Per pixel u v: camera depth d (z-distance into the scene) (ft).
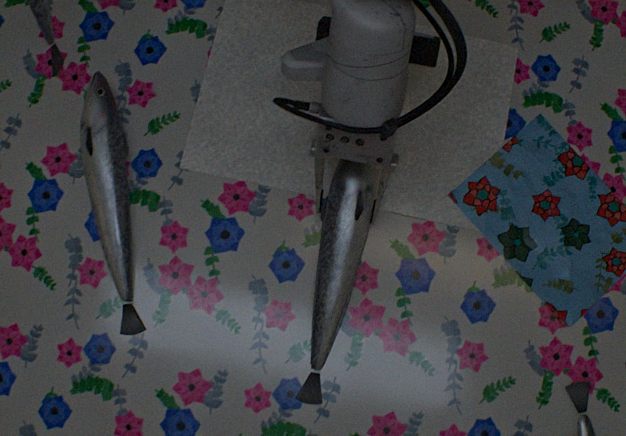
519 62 3.022
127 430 2.754
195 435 2.752
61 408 2.767
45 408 2.766
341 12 2.143
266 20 3.043
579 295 2.844
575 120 2.978
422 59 2.691
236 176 2.923
